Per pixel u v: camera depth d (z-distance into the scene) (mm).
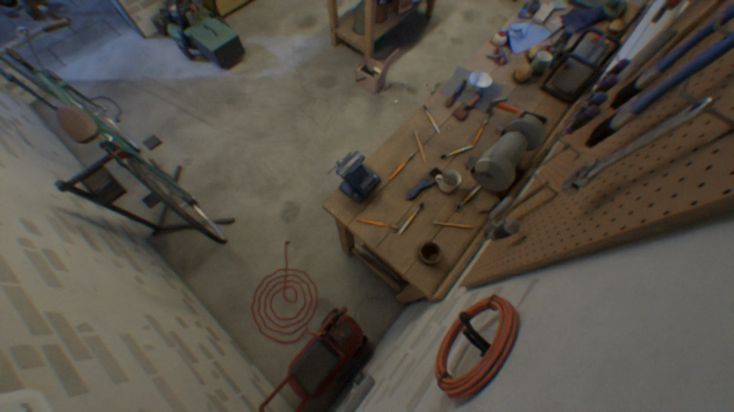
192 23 2851
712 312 205
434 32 3115
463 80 1594
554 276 445
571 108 1485
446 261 1200
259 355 1831
